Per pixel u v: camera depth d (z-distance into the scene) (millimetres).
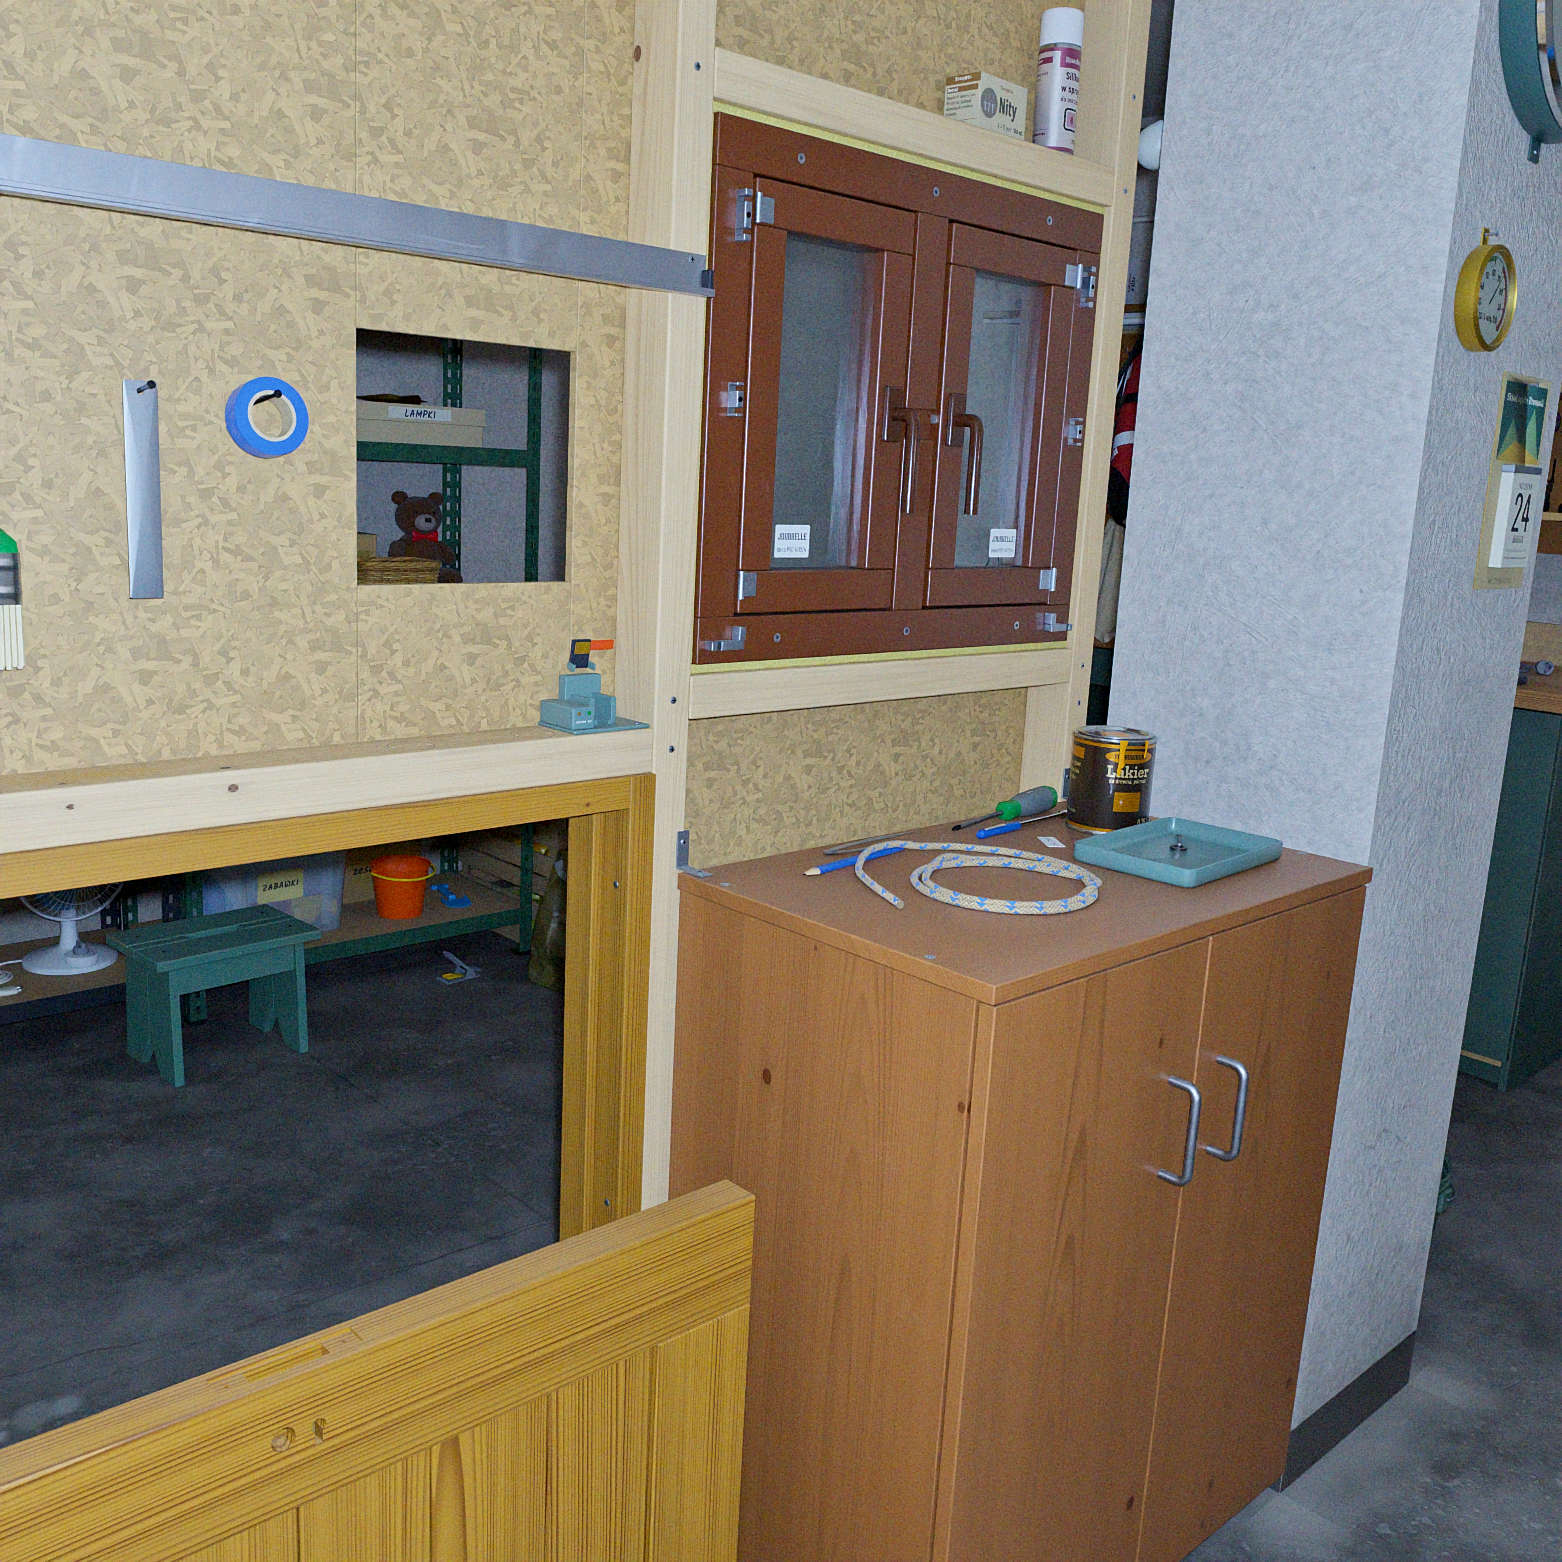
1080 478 1884
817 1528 1465
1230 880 1595
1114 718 1980
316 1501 1043
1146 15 1800
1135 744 1742
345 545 1291
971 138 1631
